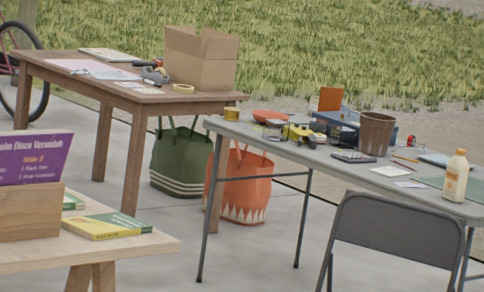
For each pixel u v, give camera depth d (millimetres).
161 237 4002
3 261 3580
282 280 6286
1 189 3686
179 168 7417
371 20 17370
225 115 5956
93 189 7376
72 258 3732
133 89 6444
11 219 3734
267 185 7137
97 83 6508
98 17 13910
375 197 4566
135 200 6468
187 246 6594
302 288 6212
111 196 7289
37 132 3698
